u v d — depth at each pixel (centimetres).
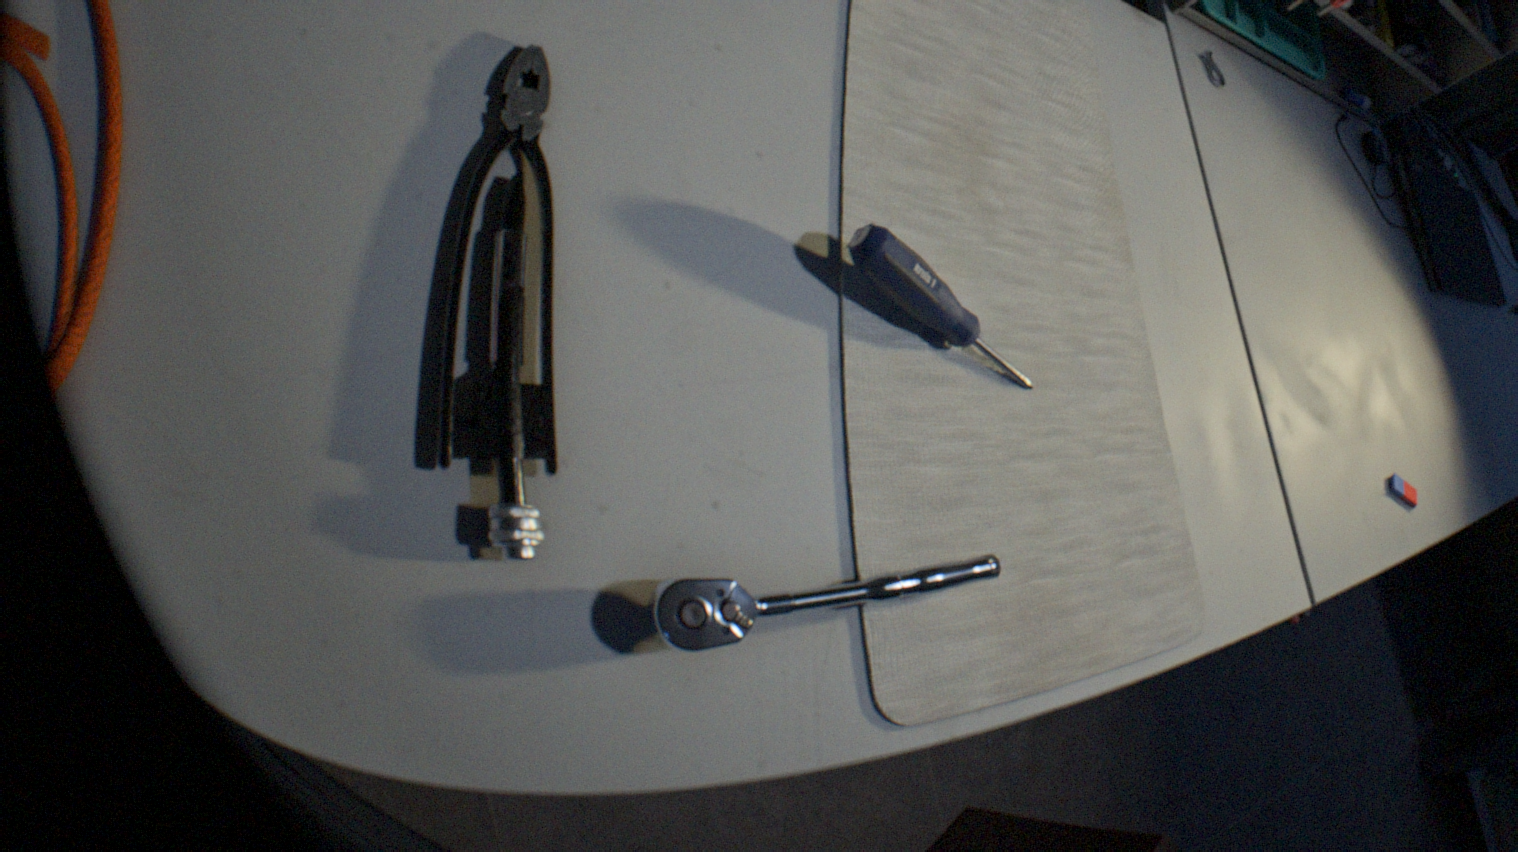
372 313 20.2
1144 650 41.8
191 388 11.5
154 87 13.8
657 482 27.2
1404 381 92.3
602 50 35.4
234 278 15.2
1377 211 115.2
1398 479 76.7
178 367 11.3
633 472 26.5
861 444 36.3
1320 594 57.9
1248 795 111.7
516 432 22.3
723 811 55.9
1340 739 137.4
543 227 27.9
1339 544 63.9
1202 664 125.1
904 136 50.4
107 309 8.5
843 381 37.7
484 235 26.1
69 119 8.6
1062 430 47.6
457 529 19.0
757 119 41.8
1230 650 132.2
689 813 52.8
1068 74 69.7
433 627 15.9
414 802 28.2
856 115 47.9
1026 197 57.0
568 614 20.7
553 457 23.1
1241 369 67.2
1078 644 38.7
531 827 37.6
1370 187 118.1
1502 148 203.4
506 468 21.2
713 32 42.0
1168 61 86.9
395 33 25.7
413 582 16.3
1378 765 140.1
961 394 43.1
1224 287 72.2
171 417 10.0
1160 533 48.8
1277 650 141.4
